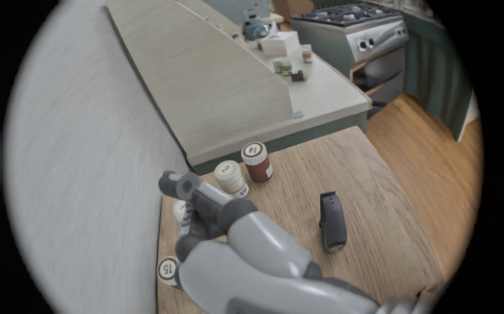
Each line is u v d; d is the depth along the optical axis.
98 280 0.170
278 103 0.502
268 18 1.267
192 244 0.086
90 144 0.234
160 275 0.206
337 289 0.059
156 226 0.339
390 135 1.398
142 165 0.358
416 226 0.196
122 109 0.334
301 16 1.202
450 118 1.090
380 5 1.314
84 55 0.237
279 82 0.466
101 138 0.261
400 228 0.205
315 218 0.259
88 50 0.247
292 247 0.074
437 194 0.946
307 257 0.073
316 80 0.633
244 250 0.075
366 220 0.232
